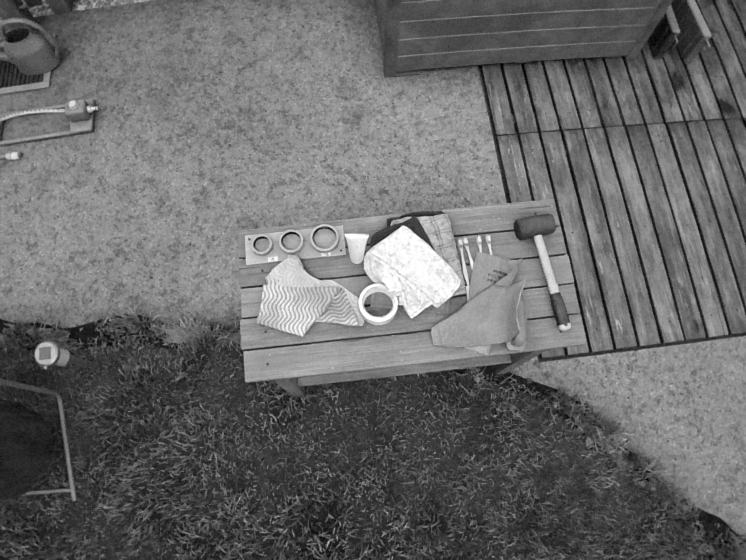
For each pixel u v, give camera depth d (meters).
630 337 2.198
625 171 2.421
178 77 2.575
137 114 2.515
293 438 2.097
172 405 2.132
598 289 2.258
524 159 2.448
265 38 2.641
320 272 1.524
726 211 2.365
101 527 1.996
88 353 2.191
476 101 2.533
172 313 2.235
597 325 2.214
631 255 2.303
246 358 1.454
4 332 2.171
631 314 2.235
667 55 2.614
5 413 1.780
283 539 1.990
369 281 1.517
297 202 2.380
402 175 2.419
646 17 2.321
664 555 1.945
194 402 2.136
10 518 1.968
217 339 2.137
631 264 2.291
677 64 2.599
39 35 2.446
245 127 2.491
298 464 2.069
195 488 2.041
